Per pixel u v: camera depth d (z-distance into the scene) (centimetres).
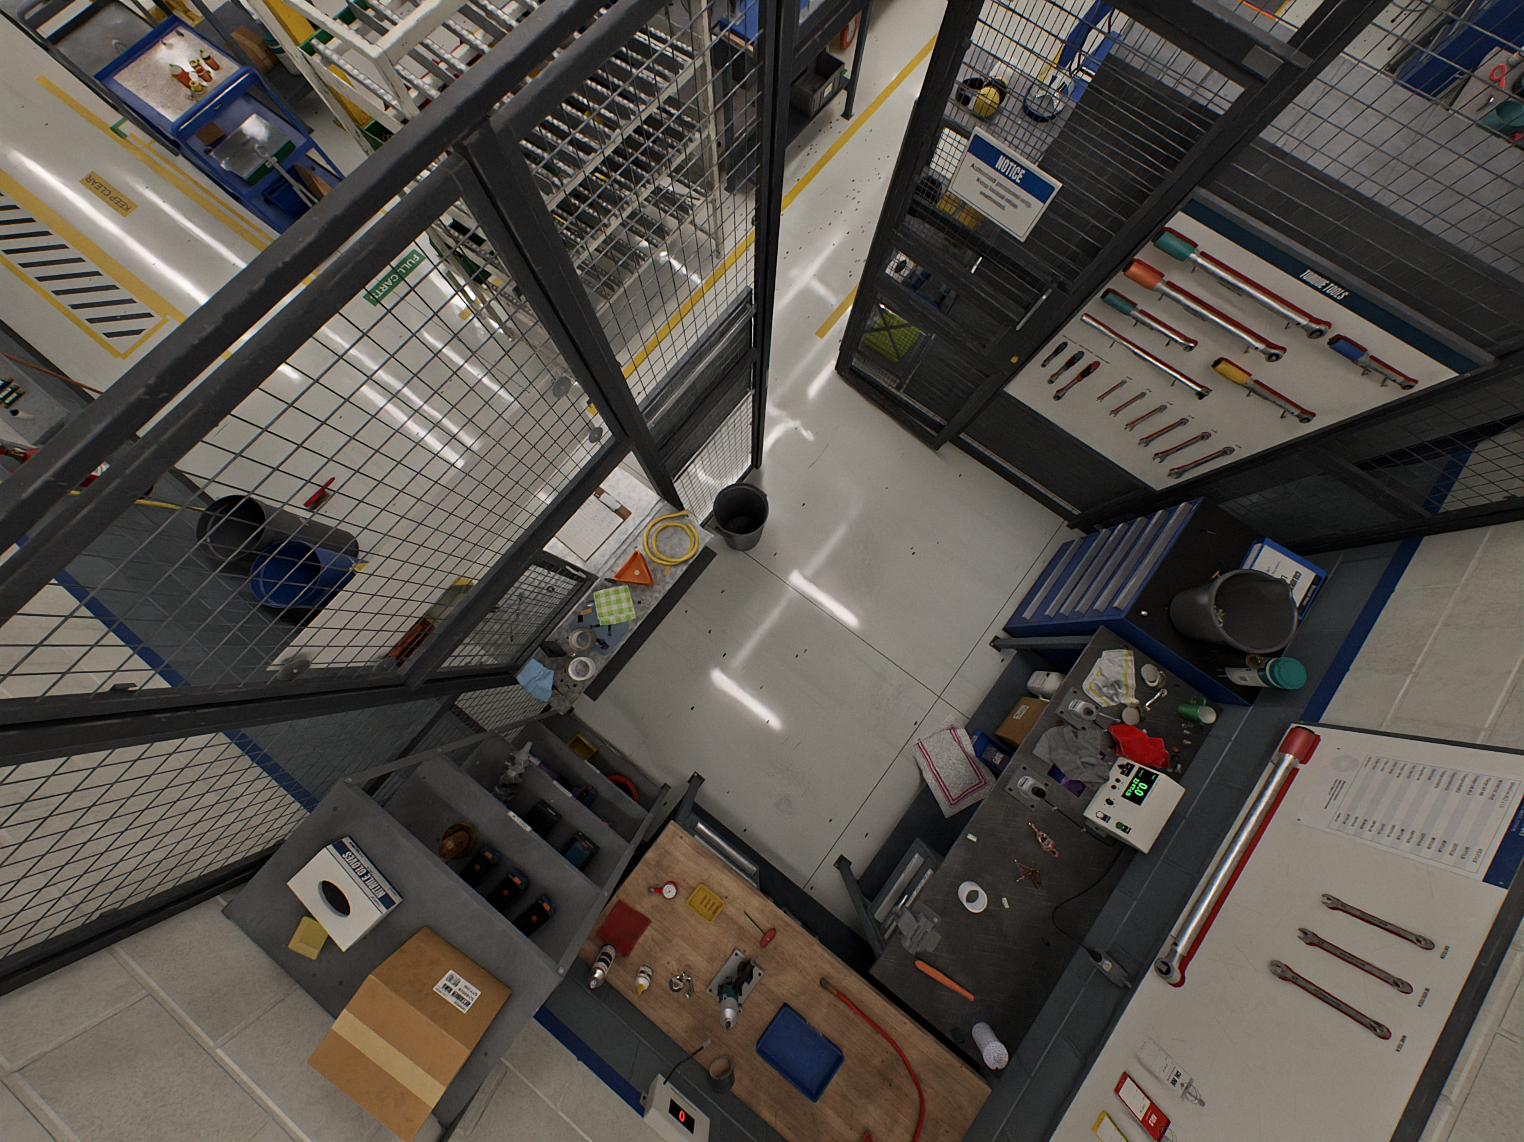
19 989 88.5
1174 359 178.5
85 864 109.9
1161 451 214.0
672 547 198.5
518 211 70.6
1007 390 240.7
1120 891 183.9
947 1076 175.1
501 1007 115.3
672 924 183.3
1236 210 136.1
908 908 180.9
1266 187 139.1
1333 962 123.0
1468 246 126.2
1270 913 140.1
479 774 194.3
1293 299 143.2
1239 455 193.0
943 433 289.7
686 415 176.9
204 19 345.8
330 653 105.0
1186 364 177.3
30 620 152.8
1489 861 112.6
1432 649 151.6
